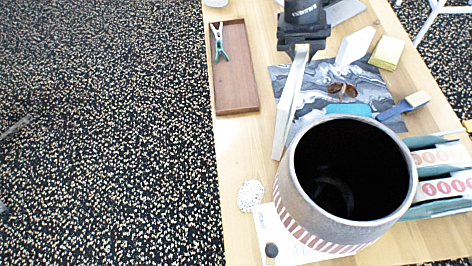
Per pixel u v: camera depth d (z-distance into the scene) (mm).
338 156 588
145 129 1686
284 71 787
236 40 858
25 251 1395
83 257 1359
